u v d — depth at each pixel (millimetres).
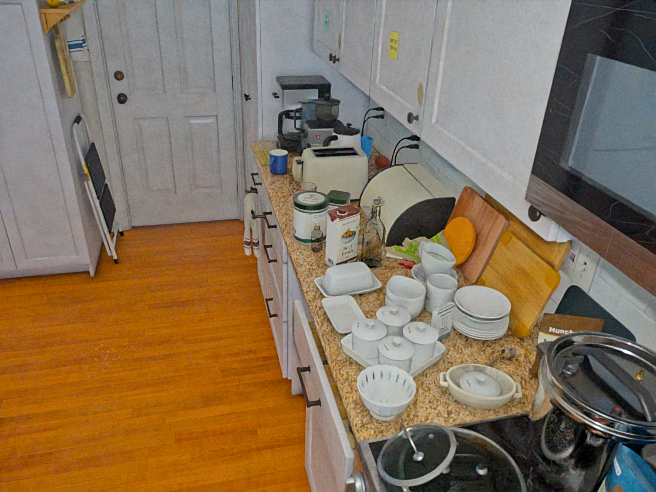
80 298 3086
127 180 3683
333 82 2773
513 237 1543
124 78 3367
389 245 1876
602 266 1288
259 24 2554
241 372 2605
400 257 1810
